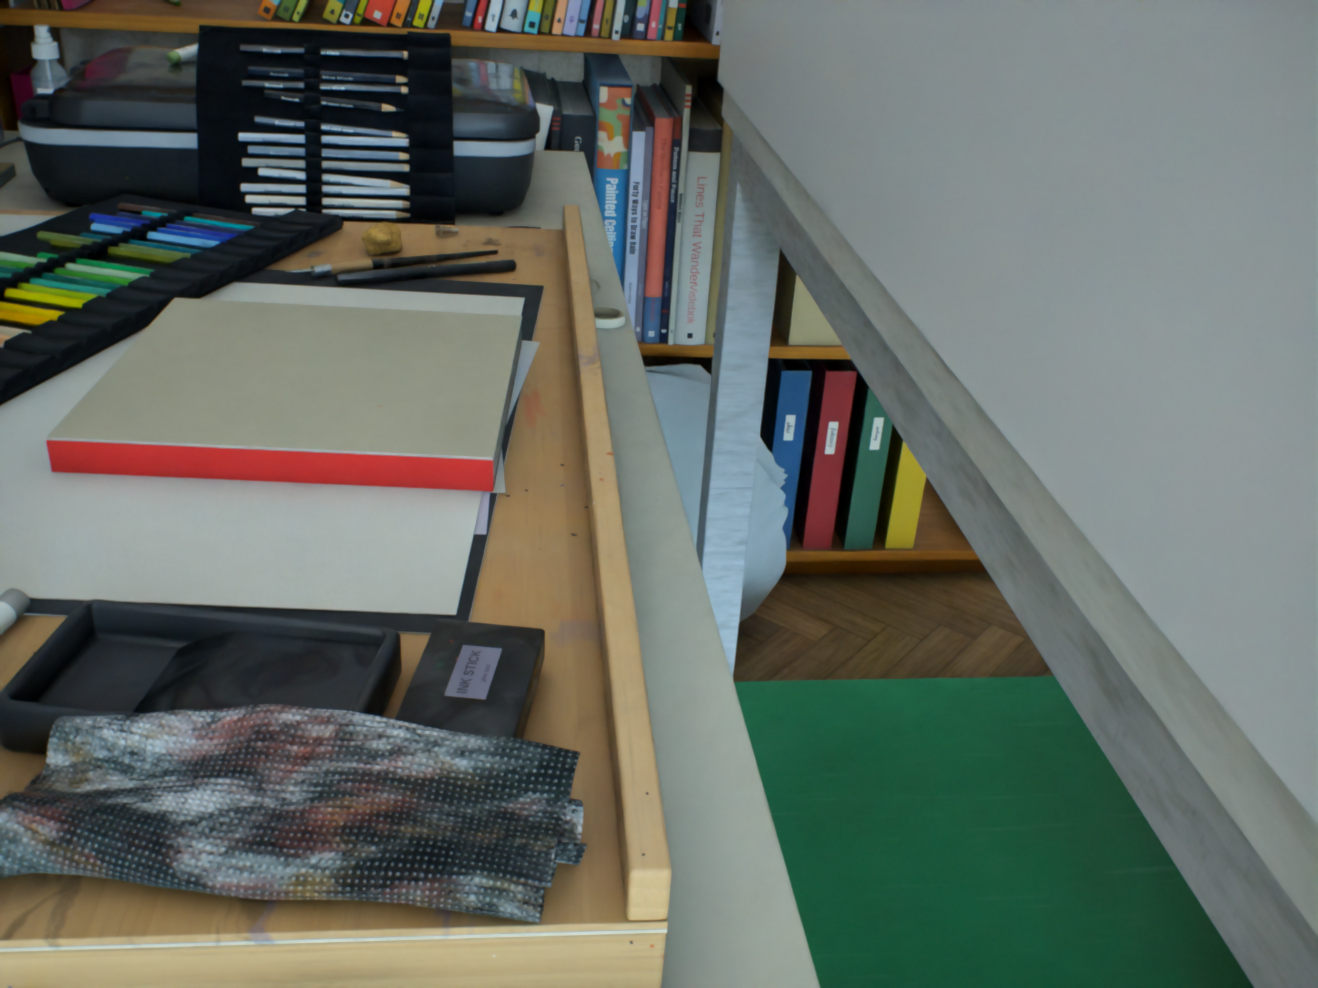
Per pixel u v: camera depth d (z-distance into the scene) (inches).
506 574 23.75
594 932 16.47
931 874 47.18
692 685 23.73
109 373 28.43
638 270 71.63
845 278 29.17
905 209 24.16
